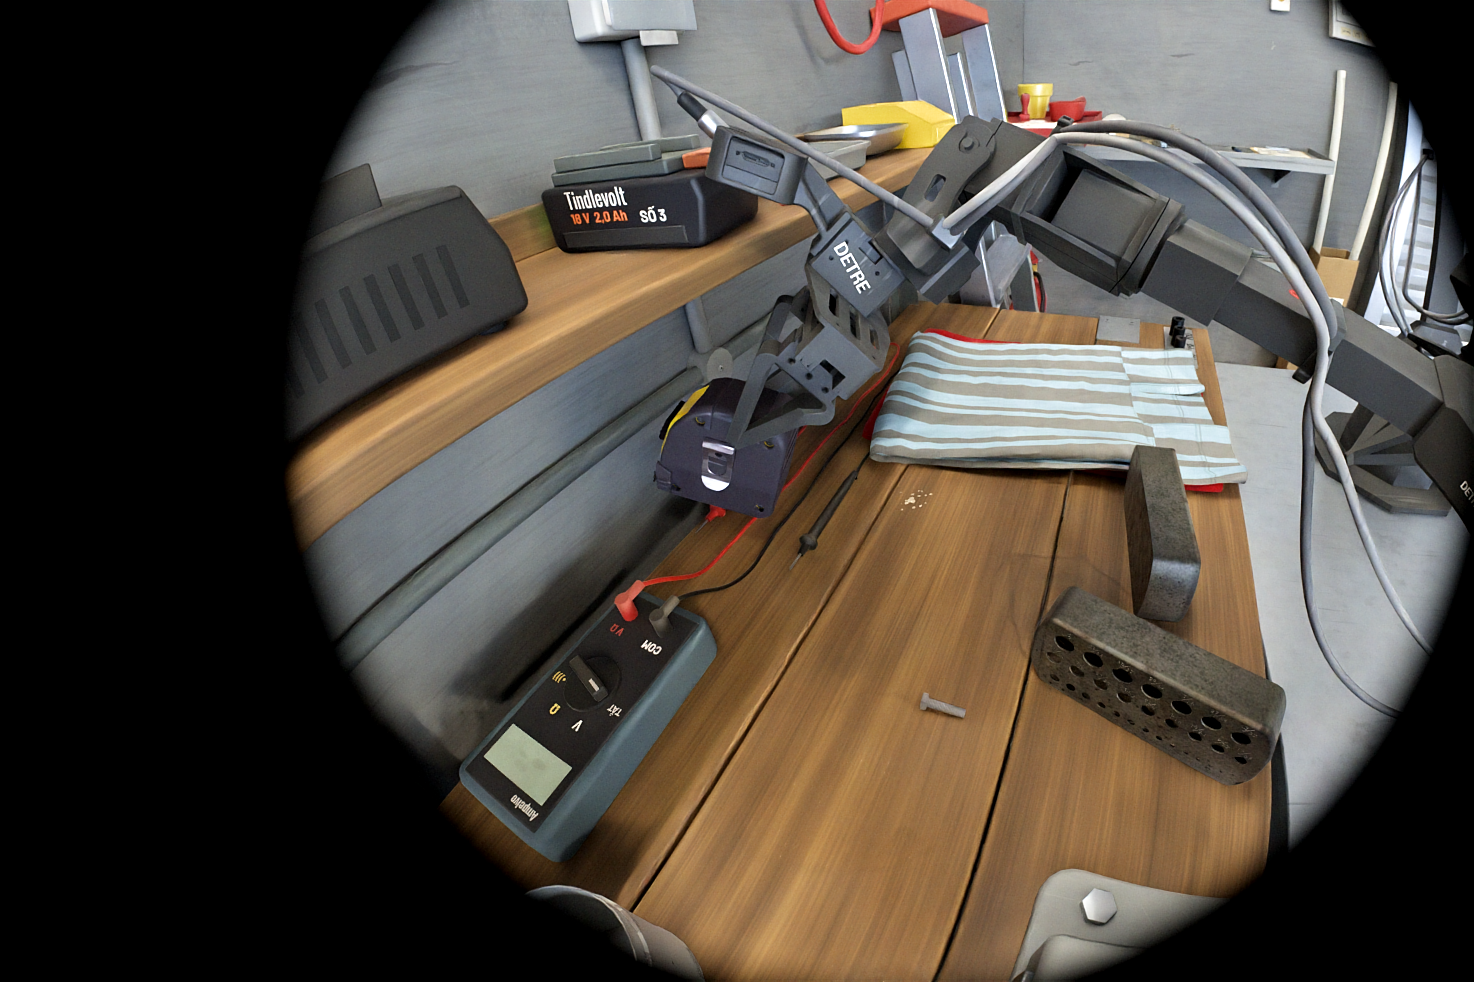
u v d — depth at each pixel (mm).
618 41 394
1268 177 1638
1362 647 404
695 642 347
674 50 449
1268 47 1447
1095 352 673
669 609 348
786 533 475
